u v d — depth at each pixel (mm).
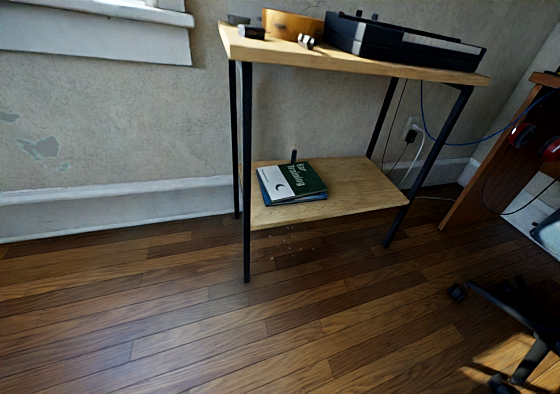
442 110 1280
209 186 1011
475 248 1230
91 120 734
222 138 923
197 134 878
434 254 1147
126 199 916
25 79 628
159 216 1015
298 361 707
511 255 1233
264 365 686
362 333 801
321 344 754
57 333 664
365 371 716
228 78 804
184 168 939
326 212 811
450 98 1248
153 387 610
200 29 699
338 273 972
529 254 1263
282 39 557
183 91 778
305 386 663
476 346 831
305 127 1030
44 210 830
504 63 1239
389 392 685
